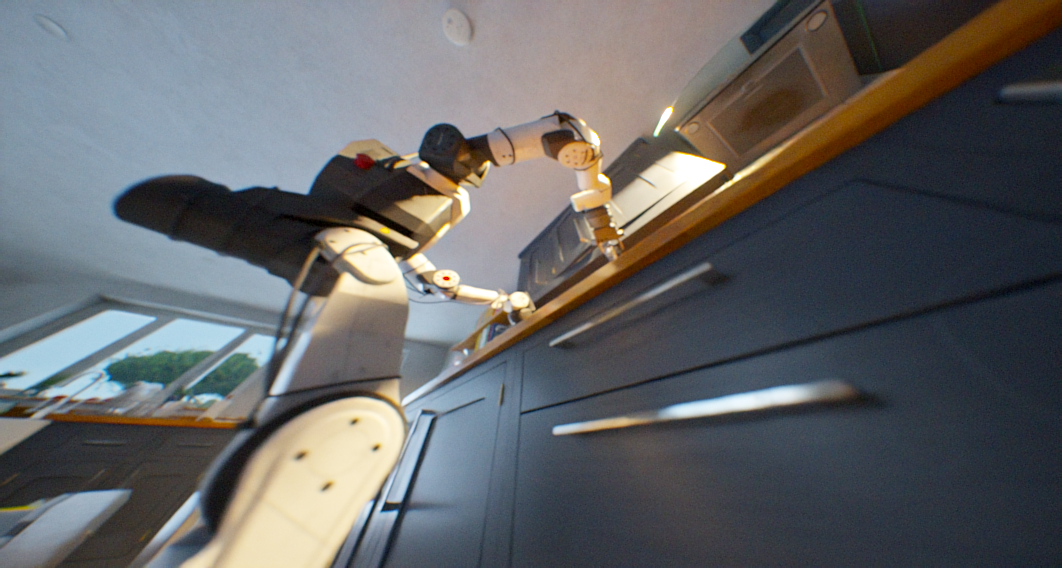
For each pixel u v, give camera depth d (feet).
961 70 0.620
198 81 3.732
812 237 0.712
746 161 3.361
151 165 4.747
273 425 0.708
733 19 3.264
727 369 0.702
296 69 3.631
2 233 6.055
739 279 0.814
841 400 0.489
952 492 0.379
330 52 3.486
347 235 1.221
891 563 0.386
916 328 0.486
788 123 2.996
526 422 1.290
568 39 3.402
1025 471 0.348
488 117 4.149
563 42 3.426
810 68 2.584
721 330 0.772
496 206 5.558
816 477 0.485
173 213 0.929
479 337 7.178
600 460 0.856
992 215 0.487
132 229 5.991
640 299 0.969
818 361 0.568
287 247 1.096
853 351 0.534
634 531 0.670
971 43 0.601
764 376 0.630
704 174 2.525
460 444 1.799
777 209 0.840
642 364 0.930
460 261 7.019
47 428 4.489
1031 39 0.575
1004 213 0.477
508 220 5.875
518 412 1.395
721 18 3.255
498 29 3.319
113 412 5.251
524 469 1.119
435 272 2.451
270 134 4.328
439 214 1.820
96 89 3.799
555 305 1.577
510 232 6.174
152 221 0.933
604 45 3.454
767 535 0.493
